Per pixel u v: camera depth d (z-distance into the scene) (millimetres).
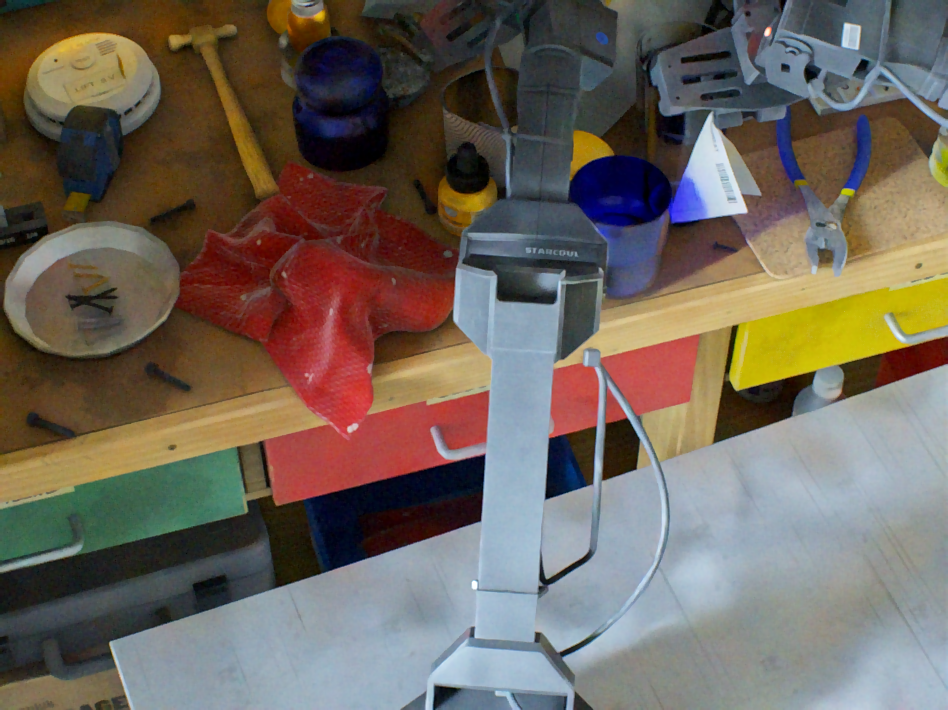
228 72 1727
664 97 1345
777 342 1682
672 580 1519
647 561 1531
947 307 1724
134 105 1673
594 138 1591
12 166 1651
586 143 1589
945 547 1537
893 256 1581
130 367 1504
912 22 1235
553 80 1357
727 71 1369
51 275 1562
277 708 1445
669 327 1559
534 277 1237
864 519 1556
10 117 1692
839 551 1536
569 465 2116
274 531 2239
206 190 1630
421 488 2244
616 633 1488
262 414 1483
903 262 1591
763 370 1709
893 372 2224
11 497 1467
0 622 1817
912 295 1691
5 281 1535
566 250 1293
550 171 1322
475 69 1615
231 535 1877
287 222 1582
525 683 1274
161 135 1674
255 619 1497
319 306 1503
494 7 1467
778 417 2346
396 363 1506
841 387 2165
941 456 1597
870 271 1586
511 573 1262
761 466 1592
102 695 1945
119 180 1638
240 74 1725
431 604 1506
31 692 1900
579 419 1679
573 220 1294
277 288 1517
